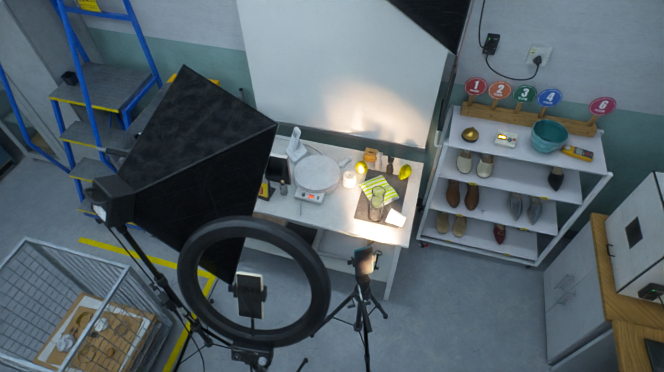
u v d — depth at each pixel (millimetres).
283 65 2269
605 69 1870
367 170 2258
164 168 1258
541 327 2442
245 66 2463
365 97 2279
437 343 2395
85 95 1988
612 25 1722
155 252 2815
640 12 1659
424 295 2584
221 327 1223
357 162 2224
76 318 2245
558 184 2133
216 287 2643
